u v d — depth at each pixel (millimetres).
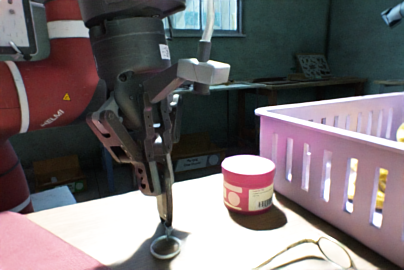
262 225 305
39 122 523
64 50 550
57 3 532
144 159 277
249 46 3132
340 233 286
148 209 346
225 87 2360
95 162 2711
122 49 248
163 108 297
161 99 289
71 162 2459
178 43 2805
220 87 2362
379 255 253
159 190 290
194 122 3055
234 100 3199
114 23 244
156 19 262
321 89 3552
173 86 271
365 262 245
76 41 551
